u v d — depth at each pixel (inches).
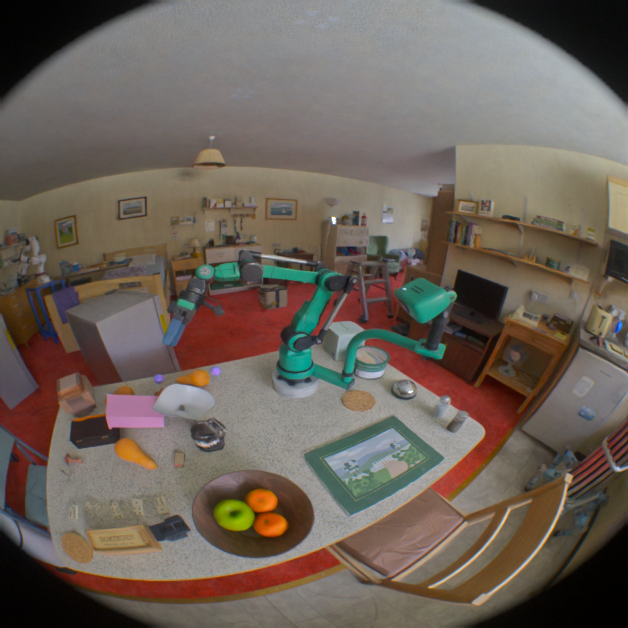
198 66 20.06
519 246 56.96
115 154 59.79
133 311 42.69
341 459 19.01
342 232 163.33
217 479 14.19
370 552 13.86
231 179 128.19
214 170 120.11
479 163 57.21
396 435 21.64
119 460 15.08
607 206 22.85
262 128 64.15
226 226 139.02
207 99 36.65
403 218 210.57
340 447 20.43
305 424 23.55
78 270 66.45
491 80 15.87
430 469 16.96
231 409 24.94
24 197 55.35
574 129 15.53
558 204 39.94
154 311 48.70
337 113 50.98
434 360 81.00
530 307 58.25
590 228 30.68
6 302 50.27
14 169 23.45
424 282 15.72
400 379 31.17
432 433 21.59
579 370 30.82
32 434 28.88
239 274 20.12
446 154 73.88
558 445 32.23
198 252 125.89
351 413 25.24
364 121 55.49
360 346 35.91
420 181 142.17
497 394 61.32
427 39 9.90
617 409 19.32
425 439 20.89
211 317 112.73
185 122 49.10
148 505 11.43
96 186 87.05
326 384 30.21
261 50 18.01
